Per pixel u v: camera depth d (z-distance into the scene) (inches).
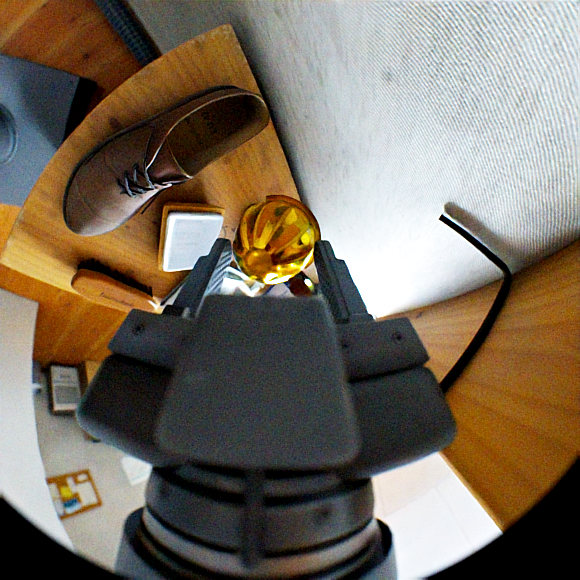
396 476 19.73
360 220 12.40
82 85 11.40
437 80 2.94
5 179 8.53
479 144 3.05
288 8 4.11
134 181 5.99
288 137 12.36
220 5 5.57
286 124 11.22
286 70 7.18
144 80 5.49
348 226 14.80
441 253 7.06
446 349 4.70
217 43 6.06
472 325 4.24
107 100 5.03
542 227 2.13
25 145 9.10
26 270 5.36
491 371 2.03
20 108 6.79
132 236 9.60
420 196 6.39
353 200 11.42
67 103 10.53
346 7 2.99
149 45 16.40
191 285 3.47
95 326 41.75
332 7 3.23
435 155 4.63
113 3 8.97
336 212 14.93
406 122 4.77
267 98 10.41
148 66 5.21
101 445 27.10
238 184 12.36
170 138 7.23
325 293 4.01
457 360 3.62
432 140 4.38
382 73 4.11
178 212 9.05
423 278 9.67
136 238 9.85
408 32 2.51
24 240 4.86
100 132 5.60
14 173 9.25
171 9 7.85
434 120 3.86
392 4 2.14
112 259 9.40
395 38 2.90
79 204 5.55
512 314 2.58
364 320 2.69
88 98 15.27
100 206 6.11
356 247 16.34
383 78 4.22
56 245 6.41
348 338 2.02
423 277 9.61
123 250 9.65
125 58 16.84
